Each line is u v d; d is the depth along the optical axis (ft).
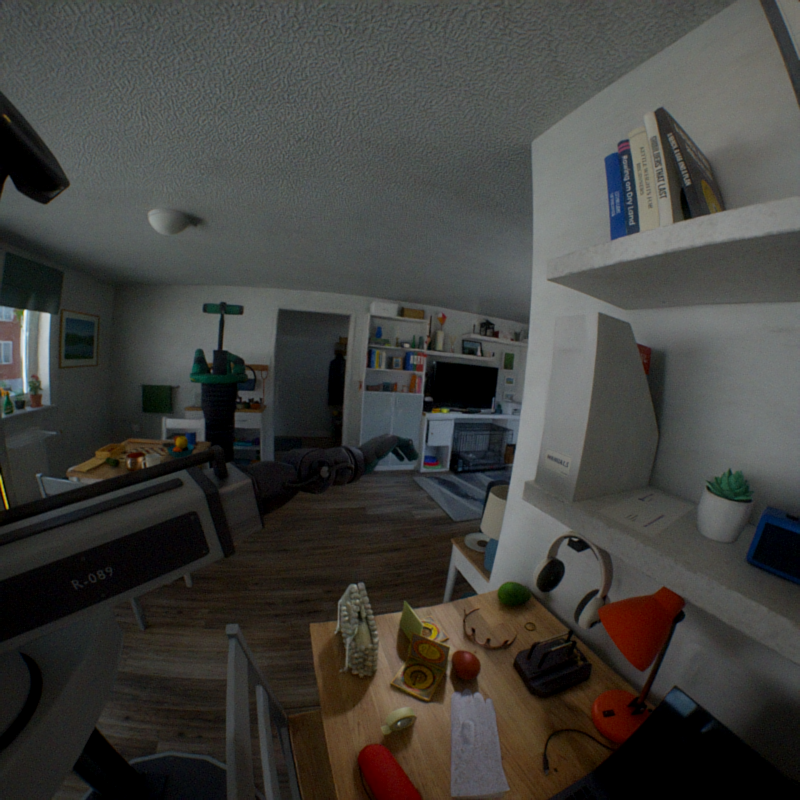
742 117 0.787
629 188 1.213
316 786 1.250
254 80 1.847
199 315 10.420
